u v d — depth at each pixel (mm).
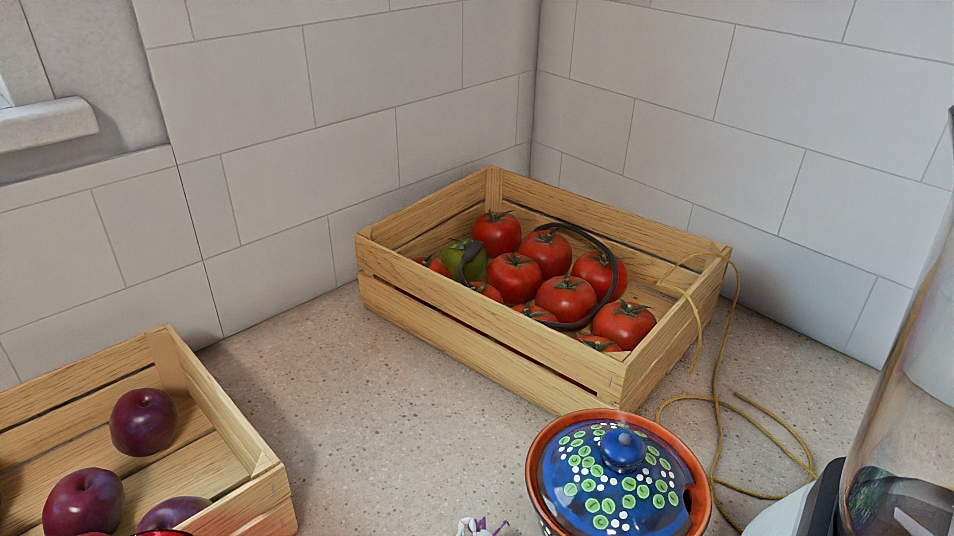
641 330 597
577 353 510
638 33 687
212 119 546
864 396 597
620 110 741
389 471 514
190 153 545
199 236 583
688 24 641
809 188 611
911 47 509
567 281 647
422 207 714
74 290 524
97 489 430
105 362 517
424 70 687
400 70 664
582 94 774
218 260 607
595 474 413
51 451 525
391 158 706
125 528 459
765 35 589
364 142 671
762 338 668
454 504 488
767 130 621
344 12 591
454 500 491
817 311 652
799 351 651
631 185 770
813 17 553
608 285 676
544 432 464
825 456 535
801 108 589
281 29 555
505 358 573
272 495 423
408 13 641
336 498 491
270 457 422
